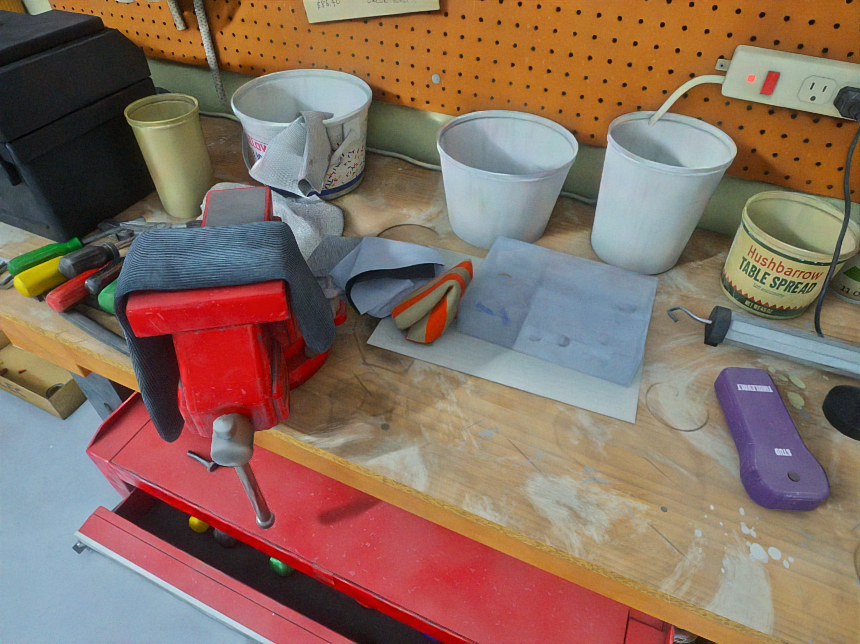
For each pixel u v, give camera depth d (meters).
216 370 0.432
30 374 1.647
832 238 0.648
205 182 0.774
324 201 0.811
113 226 0.752
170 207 0.779
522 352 0.610
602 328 0.640
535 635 0.499
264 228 0.456
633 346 0.620
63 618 1.164
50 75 0.628
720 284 0.702
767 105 0.643
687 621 0.445
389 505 0.589
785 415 0.518
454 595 0.523
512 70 0.743
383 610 0.537
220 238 0.444
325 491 0.599
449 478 0.498
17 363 1.677
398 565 0.543
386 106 0.889
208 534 0.663
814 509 0.481
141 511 0.671
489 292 0.682
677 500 0.486
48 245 0.688
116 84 0.710
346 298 0.652
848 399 0.539
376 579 0.533
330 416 0.545
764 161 0.685
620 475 0.503
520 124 0.775
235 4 0.852
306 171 0.675
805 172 0.673
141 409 0.673
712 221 0.788
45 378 1.637
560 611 0.514
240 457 0.429
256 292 0.414
